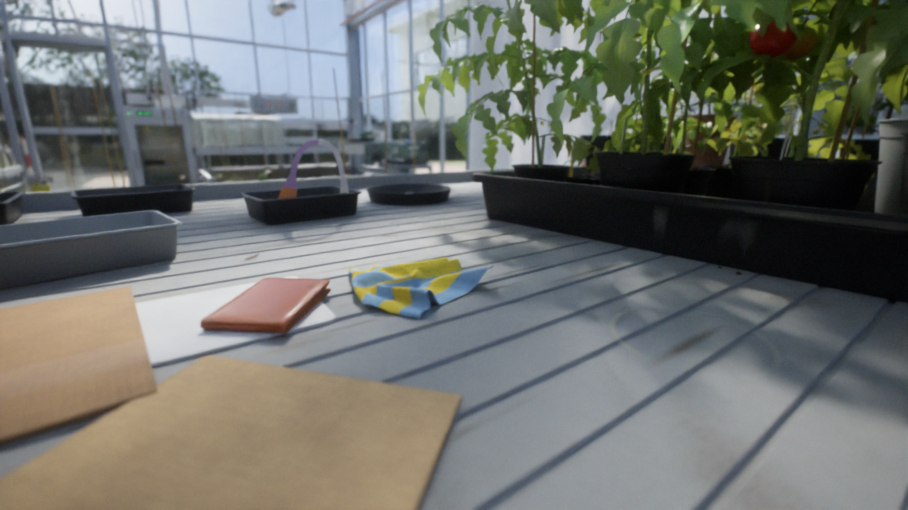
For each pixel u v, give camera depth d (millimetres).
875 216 444
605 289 498
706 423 260
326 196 897
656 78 765
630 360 336
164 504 196
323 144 863
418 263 548
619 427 262
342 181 921
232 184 1246
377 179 1501
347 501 198
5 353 322
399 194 1086
